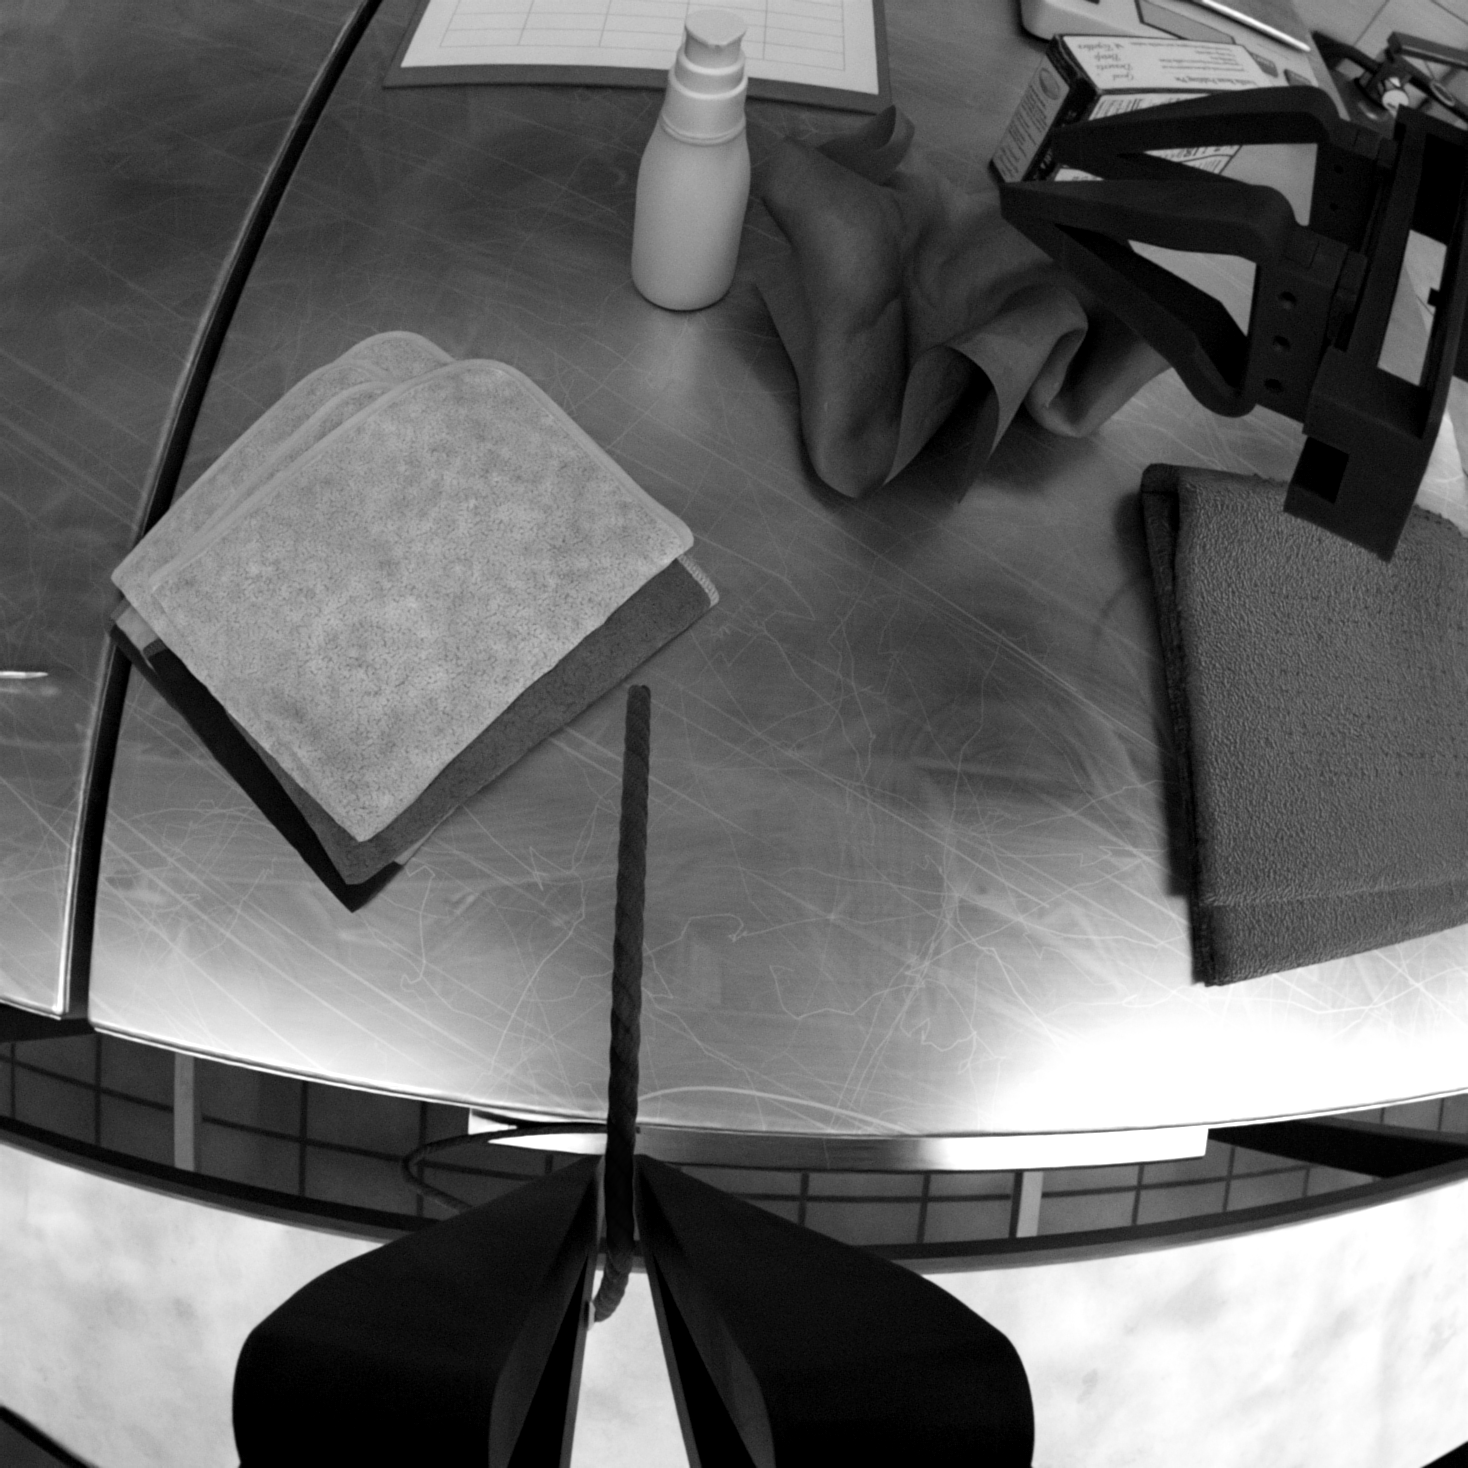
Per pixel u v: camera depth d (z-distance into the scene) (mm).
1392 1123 1240
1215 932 317
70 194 339
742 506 339
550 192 360
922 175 358
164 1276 258
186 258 337
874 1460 56
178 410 326
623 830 136
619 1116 120
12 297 324
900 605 338
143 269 334
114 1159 288
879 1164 361
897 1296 75
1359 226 196
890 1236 1134
